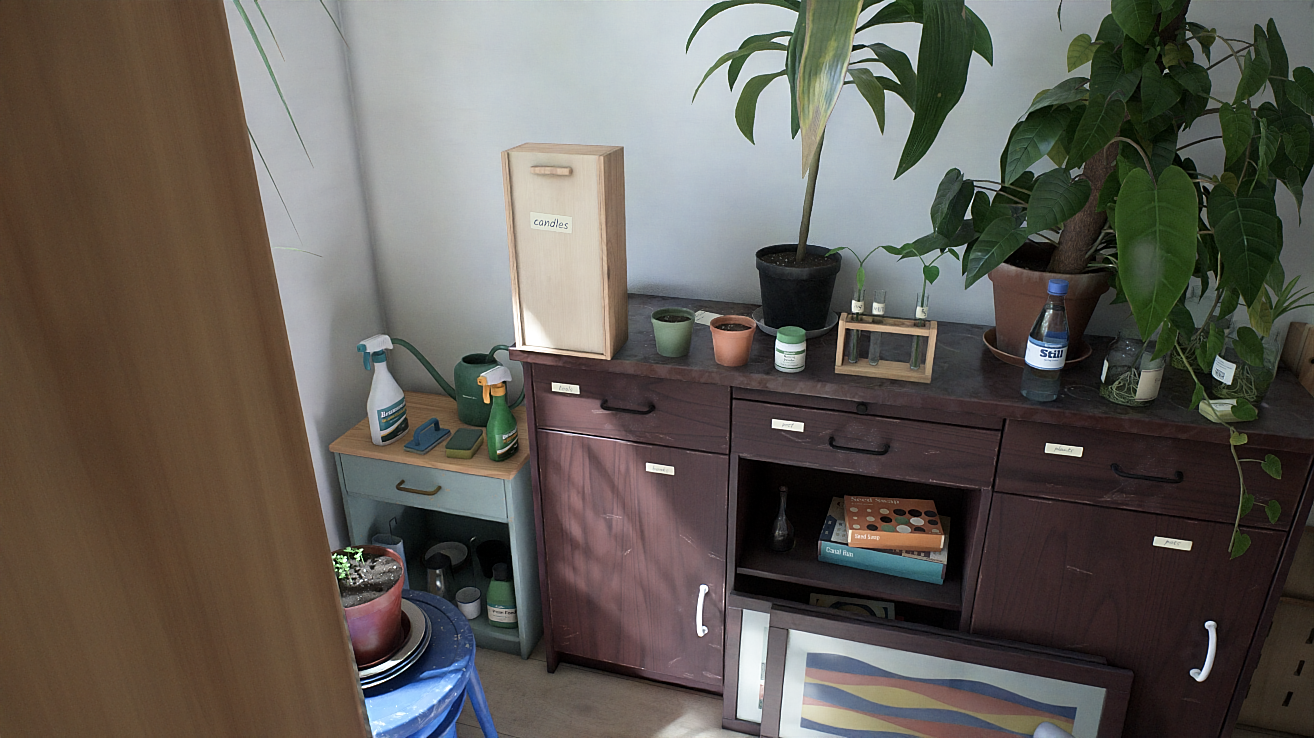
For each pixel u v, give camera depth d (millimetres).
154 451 65
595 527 1946
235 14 1743
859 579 1855
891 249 1546
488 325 2269
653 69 1884
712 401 1733
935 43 1153
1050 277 1546
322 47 2003
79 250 58
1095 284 1551
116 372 61
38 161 54
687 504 1848
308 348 2073
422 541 2549
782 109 1837
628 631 2039
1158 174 1305
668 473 1830
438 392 2404
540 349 1750
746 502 1932
